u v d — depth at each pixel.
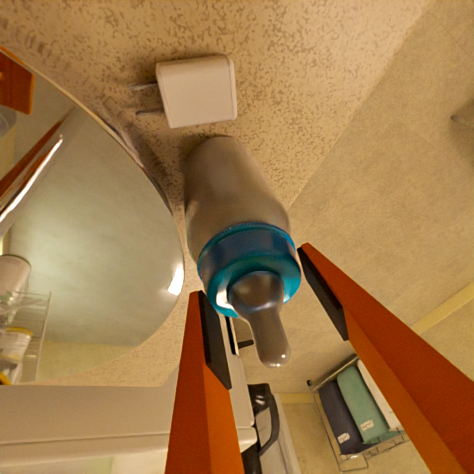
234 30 0.140
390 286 2.081
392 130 1.224
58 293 0.195
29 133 0.127
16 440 0.322
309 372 2.881
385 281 2.021
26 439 0.326
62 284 0.190
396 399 0.066
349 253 1.728
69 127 0.128
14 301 0.192
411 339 0.064
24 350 0.229
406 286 2.127
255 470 1.702
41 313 0.204
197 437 0.064
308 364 2.739
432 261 1.971
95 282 0.195
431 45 1.025
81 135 0.132
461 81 1.138
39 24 0.125
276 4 0.137
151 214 0.168
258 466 1.721
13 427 0.328
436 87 1.134
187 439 0.064
